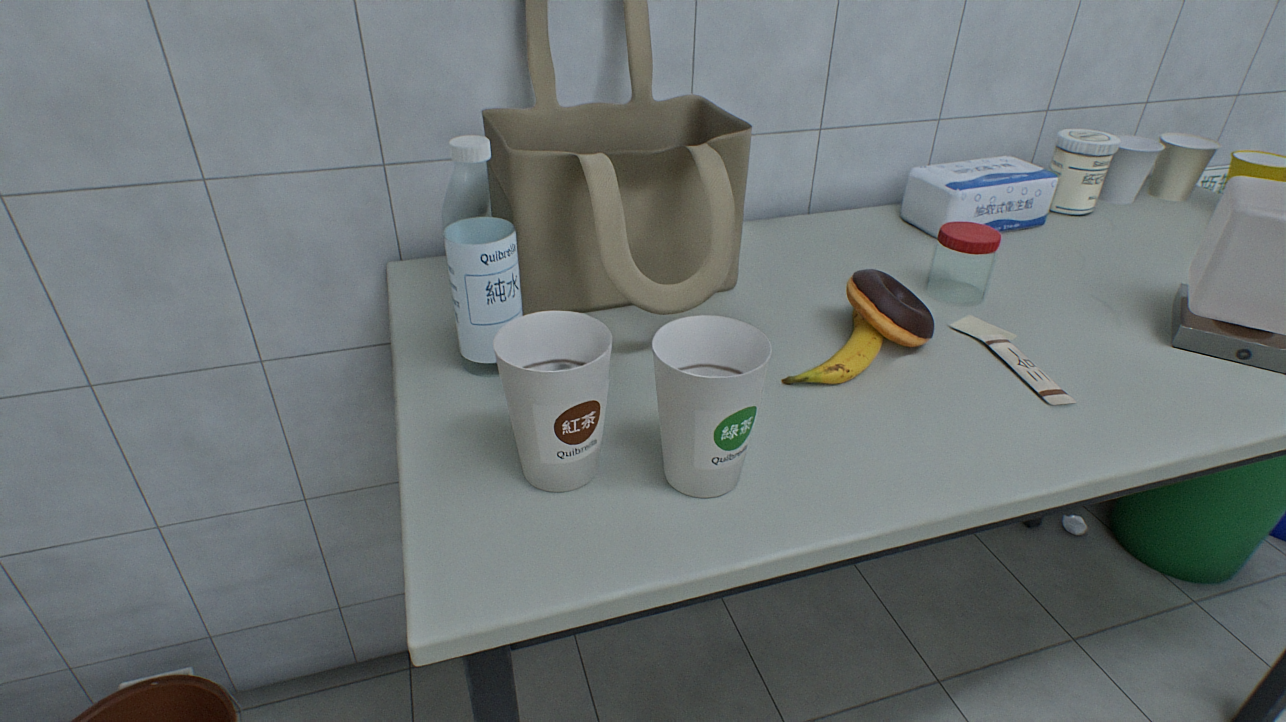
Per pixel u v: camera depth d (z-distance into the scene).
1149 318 0.836
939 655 1.356
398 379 0.720
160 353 0.938
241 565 1.147
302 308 0.963
